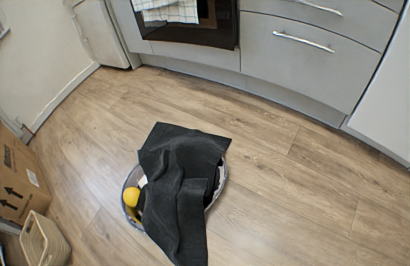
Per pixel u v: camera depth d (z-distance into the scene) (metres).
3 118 0.532
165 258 0.524
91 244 0.532
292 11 0.414
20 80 0.603
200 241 0.551
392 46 0.308
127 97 0.944
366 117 0.547
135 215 0.586
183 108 0.854
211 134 0.759
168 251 0.528
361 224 0.546
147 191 0.570
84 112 0.925
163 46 0.812
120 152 0.742
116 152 0.743
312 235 0.546
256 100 0.862
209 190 0.630
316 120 0.791
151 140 0.759
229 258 0.525
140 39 0.833
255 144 0.732
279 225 0.571
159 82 0.988
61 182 0.671
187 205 0.545
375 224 0.538
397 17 0.241
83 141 0.796
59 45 0.784
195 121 0.807
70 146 0.787
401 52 0.301
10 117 0.626
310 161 0.685
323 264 0.494
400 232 0.505
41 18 0.501
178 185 0.597
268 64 0.634
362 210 0.572
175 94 0.915
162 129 0.787
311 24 0.428
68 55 0.909
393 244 0.487
